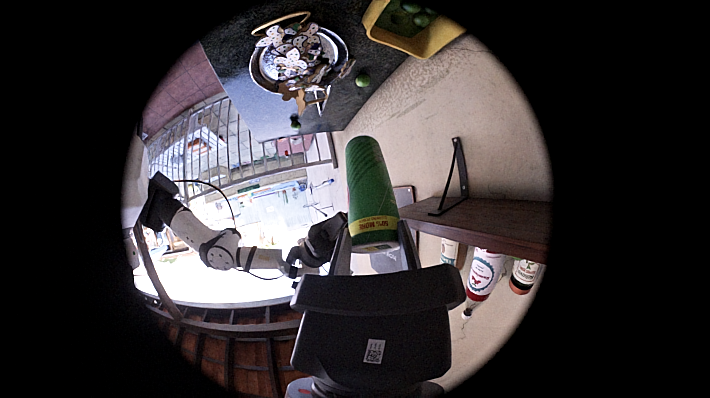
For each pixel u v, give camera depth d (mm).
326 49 193
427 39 101
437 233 165
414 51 150
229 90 220
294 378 448
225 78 168
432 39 91
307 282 76
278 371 501
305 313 61
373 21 76
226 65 128
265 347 731
